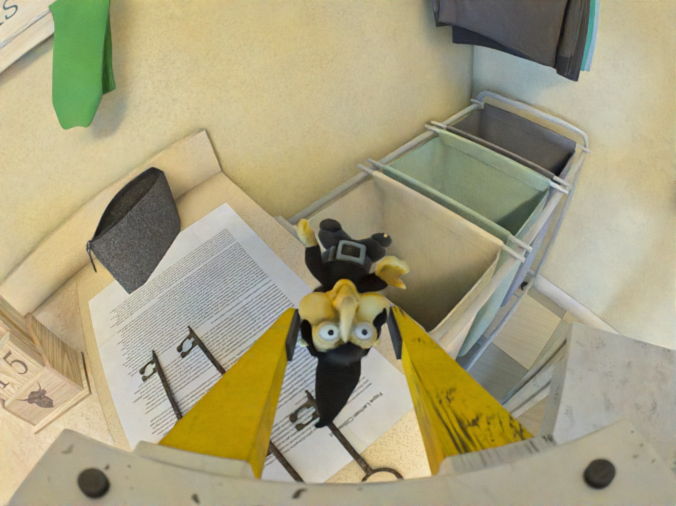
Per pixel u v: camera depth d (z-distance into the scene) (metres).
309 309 0.129
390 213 0.809
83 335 0.375
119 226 0.363
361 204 0.800
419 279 0.877
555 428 0.252
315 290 0.162
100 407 0.298
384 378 0.306
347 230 0.814
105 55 0.309
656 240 0.717
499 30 0.522
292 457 0.261
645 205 0.710
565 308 1.224
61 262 0.437
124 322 0.386
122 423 0.286
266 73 0.566
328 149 0.780
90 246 0.340
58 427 0.271
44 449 0.243
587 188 0.887
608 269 0.952
